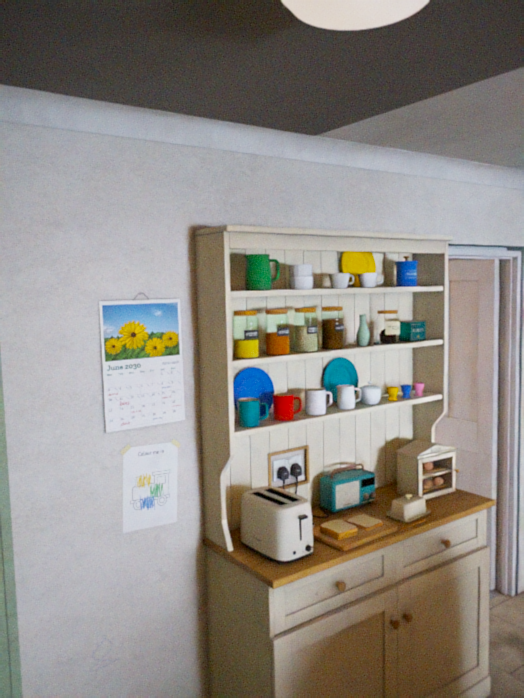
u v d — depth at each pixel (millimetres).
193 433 2258
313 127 2272
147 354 2122
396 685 2359
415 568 2411
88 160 1967
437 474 2700
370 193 2707
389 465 2869
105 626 2103
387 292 2787
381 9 1118
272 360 2212
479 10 1333
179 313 2187
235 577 2151
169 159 2132
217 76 1706
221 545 2214
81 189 1960
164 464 2196
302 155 2465
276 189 2407
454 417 3796
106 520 2081
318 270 2539
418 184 2885
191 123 2129
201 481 2291
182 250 2184
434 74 1731
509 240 3340
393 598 2317
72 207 1947
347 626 2182
